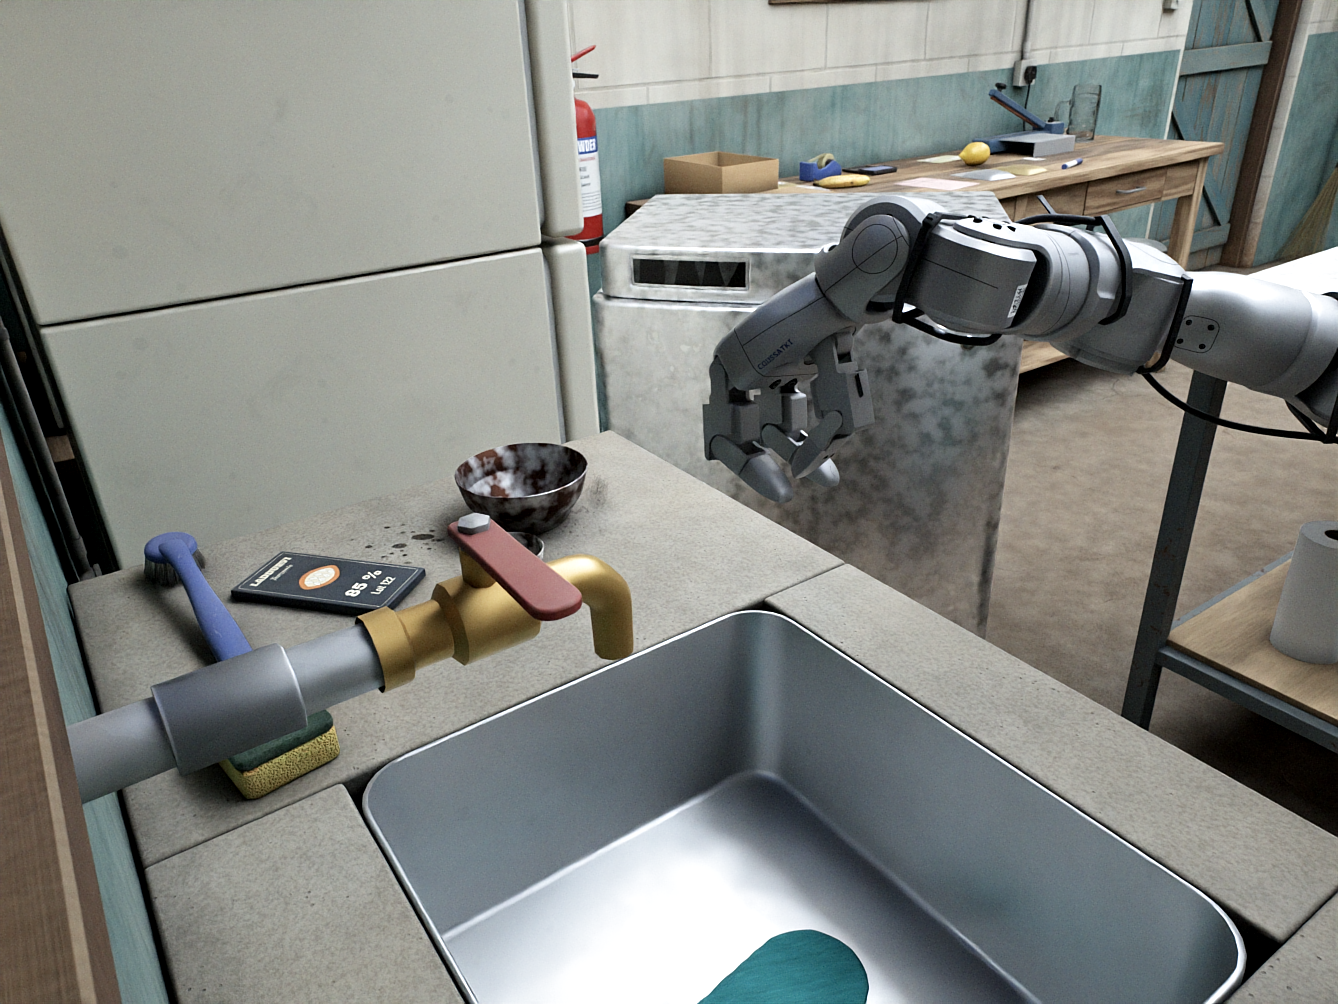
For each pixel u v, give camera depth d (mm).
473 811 715
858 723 755
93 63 883
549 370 1261
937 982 692
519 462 1010
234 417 1056
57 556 1032
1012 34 3577
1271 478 2950
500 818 733
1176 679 2102
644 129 2841
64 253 919
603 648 448
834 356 571
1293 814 591
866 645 759
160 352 993
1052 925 642
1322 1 4681
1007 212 2967
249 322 1031
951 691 705
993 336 540
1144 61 4071
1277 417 3367
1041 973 664
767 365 572
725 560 885
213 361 1024
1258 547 2589
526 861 765
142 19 893
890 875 774
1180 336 613
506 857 751
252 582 862
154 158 933
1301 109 4917
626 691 764
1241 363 608
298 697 354
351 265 1071
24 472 944
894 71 3315
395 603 831
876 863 786
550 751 739
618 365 1744
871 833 782
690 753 835
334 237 1051
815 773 825
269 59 960
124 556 1041
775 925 739
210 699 340
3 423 868
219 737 341
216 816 621
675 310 1660
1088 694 2066
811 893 764
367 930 538
